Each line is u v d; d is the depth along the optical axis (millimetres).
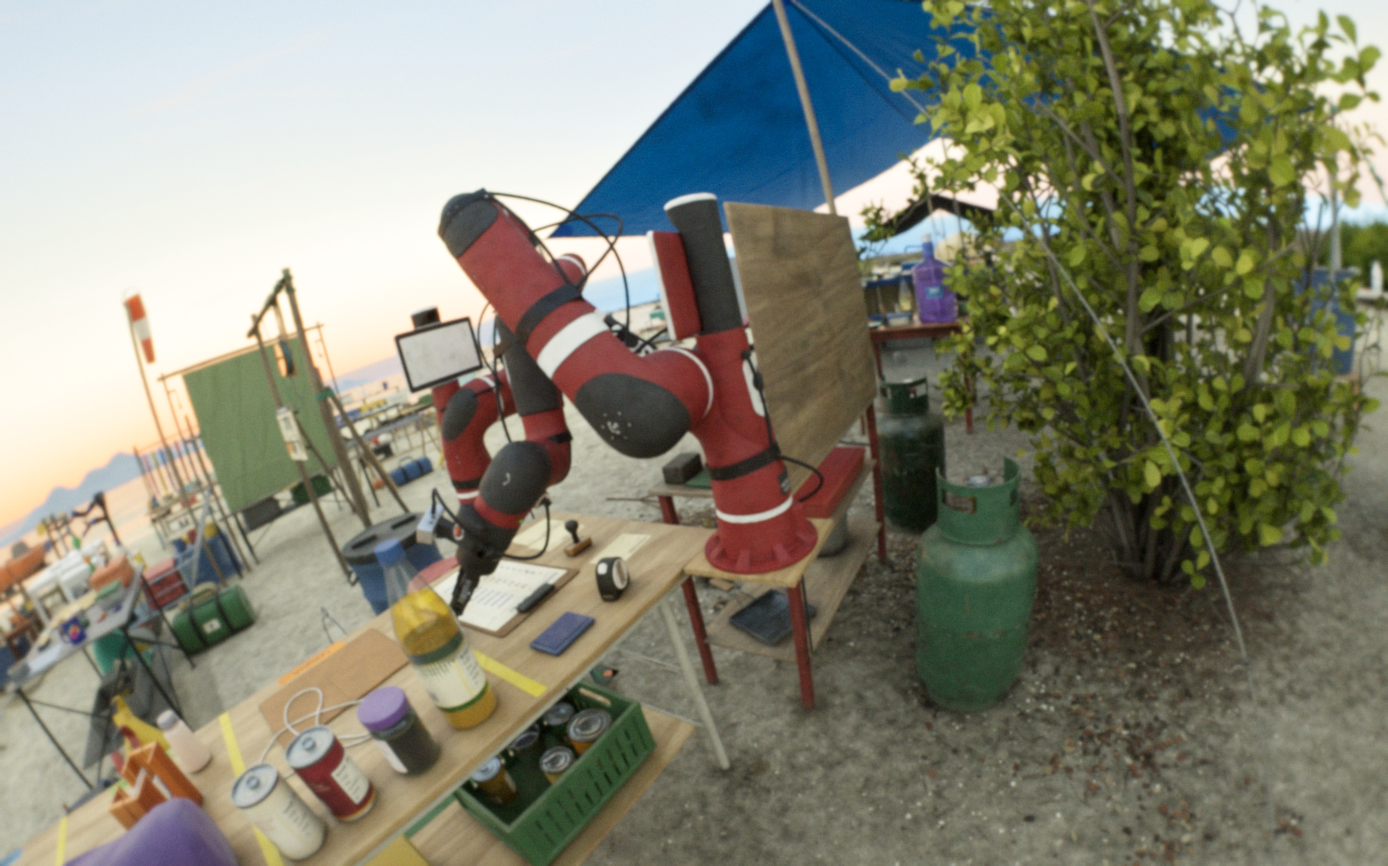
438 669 578
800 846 950
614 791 955
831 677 1467
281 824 379
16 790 838
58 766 1117
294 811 401
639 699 1571
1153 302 778
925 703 1250
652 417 655
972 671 1081
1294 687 656
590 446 4858
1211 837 511
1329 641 670
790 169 4714
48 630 1167
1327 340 480
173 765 436
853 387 1525
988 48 1750
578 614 832
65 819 329
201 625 2271
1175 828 588
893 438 1975
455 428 1231
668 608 990
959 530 1051
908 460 1968
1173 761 734
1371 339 2237
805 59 3184
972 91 746
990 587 992
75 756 1225
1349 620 659
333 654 835
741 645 1438
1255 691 737
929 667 1185
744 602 1642
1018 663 1085
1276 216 588
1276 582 983
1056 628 1324
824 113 3894
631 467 3953
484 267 647
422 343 1207
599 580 863
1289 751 533
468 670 609
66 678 1981
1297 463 802
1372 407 482
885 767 1097
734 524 852
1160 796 678
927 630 1163
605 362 645
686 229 722
